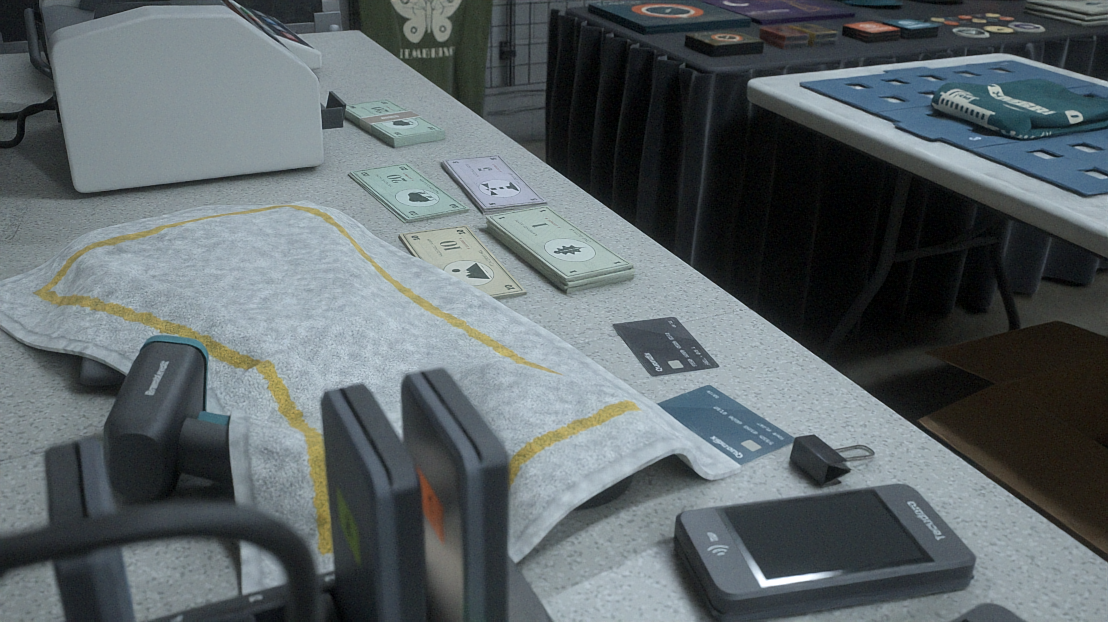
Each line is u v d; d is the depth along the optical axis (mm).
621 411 638
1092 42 2724
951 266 2806
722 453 667
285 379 699
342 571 442
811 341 2771
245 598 462
